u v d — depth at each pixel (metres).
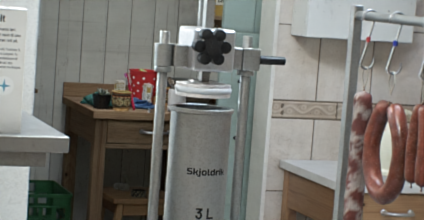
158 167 2.264
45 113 6.060
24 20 1.523
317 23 4.160
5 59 1.524
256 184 4.344
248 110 4.420
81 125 5.834
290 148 4.326
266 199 4.318
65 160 6.058
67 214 5.734
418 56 4.454
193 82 2.257
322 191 4.015
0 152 1.524
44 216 6.013
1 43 1.521
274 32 4.244
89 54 6.100
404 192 3.941
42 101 6.048
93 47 6.103
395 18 2.320
